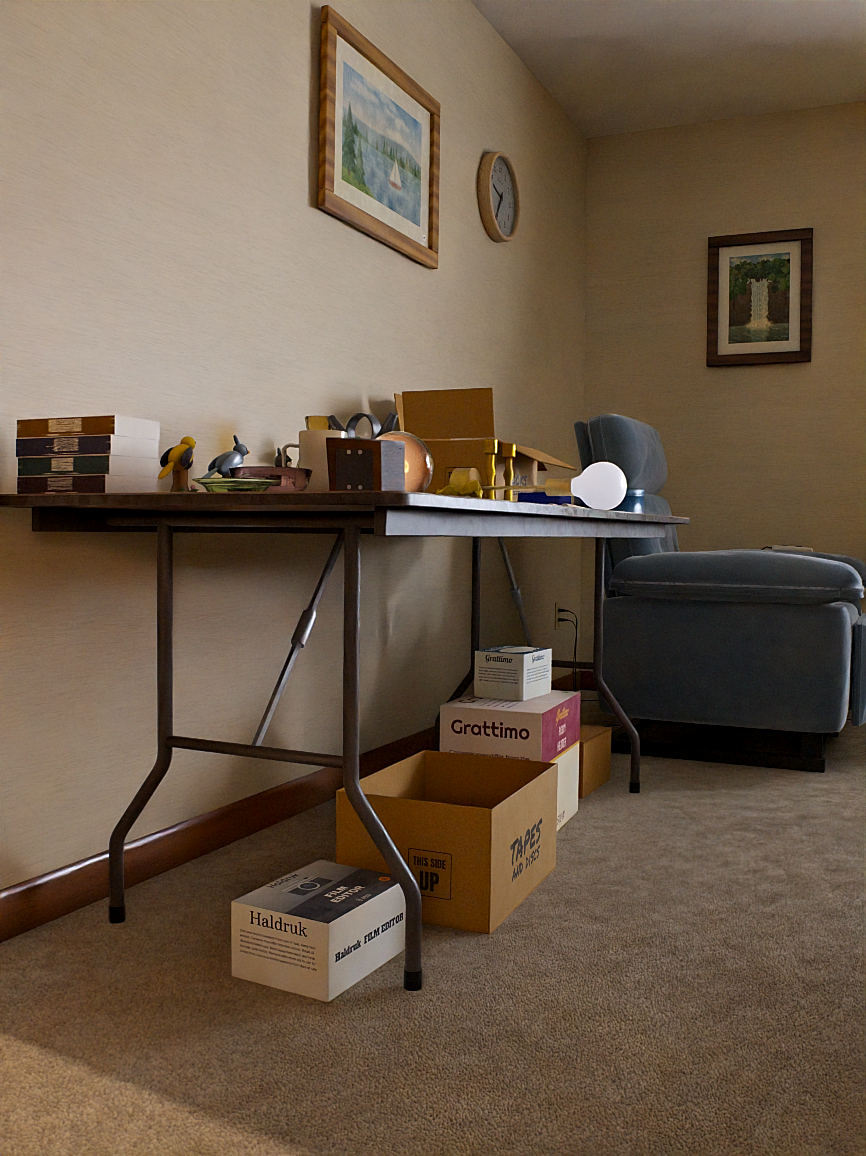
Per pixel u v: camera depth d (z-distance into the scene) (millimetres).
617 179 4494
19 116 1694
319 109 2542
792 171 4186
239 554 2303
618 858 2214
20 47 1688
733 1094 1263
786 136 4190
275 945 1551
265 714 1706
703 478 4384
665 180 4406
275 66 2363
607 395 4548
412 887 1553
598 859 2207
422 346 3108
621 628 3174
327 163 2518
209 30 2139
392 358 2936
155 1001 1503
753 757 3111
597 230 4540
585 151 4530
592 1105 1239
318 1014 1476
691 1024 1453
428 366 3150
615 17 3449
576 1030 1431
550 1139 1165
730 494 4339
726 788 2834
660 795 2754
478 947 1729
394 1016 1471
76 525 1718
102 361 1897
